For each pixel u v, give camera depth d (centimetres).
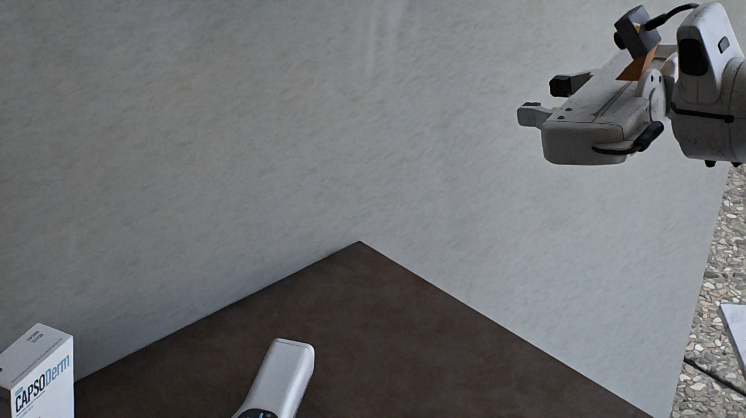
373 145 171.3
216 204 156.1
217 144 152.3
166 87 143.8
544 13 185.1
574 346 229.1
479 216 193.9
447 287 195.6
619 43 137.4
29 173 135.9
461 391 155.6
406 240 184.2
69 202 141.0
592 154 132.9
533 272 210.3
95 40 134.9
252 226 161.8
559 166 203.2
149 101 142.9
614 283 229.9
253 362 156.6
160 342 158.0
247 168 157.2
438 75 174.6
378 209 177.2
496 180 193.3
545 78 191.4
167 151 147.6
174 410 149.4
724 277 335.0
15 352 130.4
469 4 173.1
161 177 148.5
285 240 166.9
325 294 167.5
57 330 133.4
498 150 190.6
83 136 138.8
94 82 137.0
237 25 147.2
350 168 170.0
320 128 163.1
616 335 238.1
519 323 213.6
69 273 144.9
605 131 131.7
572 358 230.3
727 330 184.3
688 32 131.1
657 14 205.0
